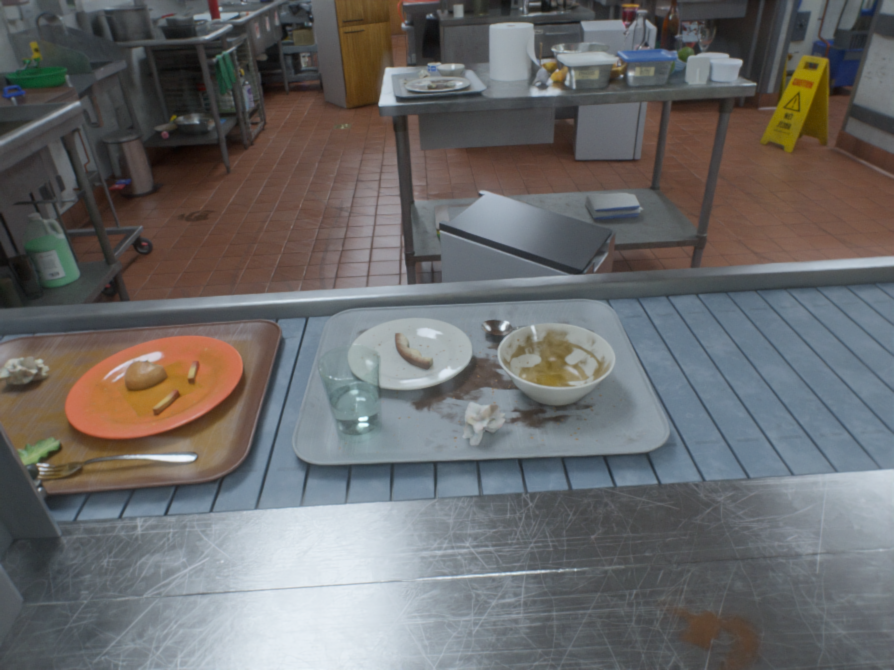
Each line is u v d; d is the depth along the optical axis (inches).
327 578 23.95
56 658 21.71
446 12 194.09
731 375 33.80
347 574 24.06
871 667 20.24
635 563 23.91
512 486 27.75
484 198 73.66
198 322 41.05
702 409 31.56
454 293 40.83
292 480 28.65
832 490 26.51
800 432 29.84
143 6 167.83
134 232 130.87
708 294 41.21
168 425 30.99
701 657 20.75
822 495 26.30
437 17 207.66
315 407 32.39
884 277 41.45
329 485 28.29
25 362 35.26
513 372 32.84
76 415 32.03
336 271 125.98
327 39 238.80
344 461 28.43
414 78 106.66
